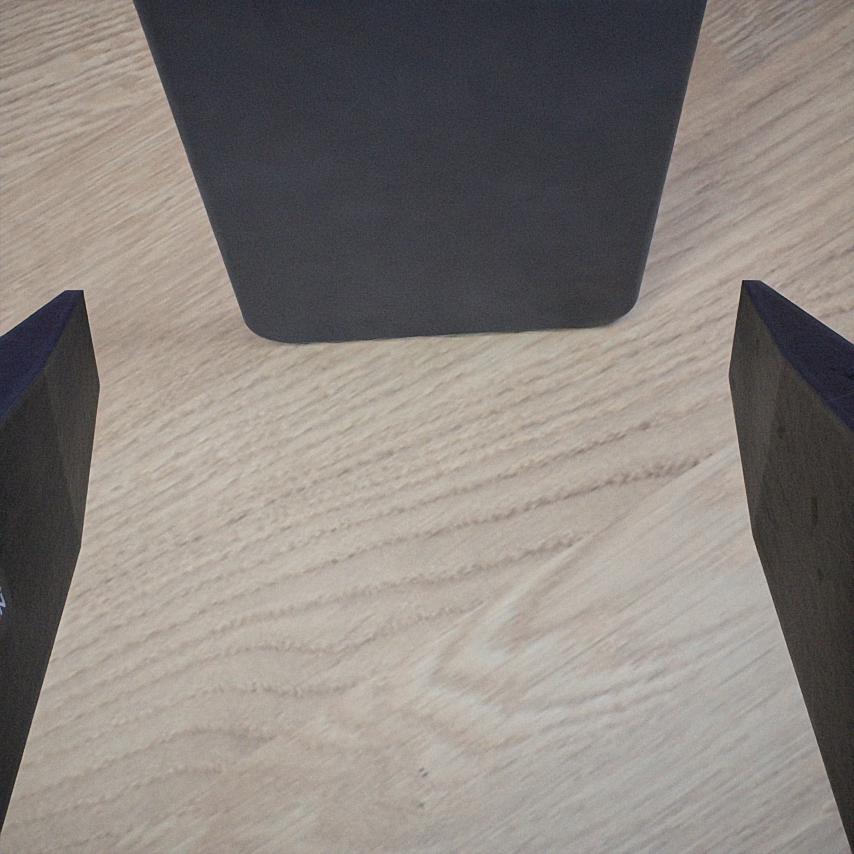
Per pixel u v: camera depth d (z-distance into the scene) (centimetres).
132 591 27.5
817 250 29.8
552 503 27.9
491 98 21.4
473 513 27.9
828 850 25.5
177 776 26.3
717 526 27.7
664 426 28.5
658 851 25.6
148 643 27.1
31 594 11.1
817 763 26.1
